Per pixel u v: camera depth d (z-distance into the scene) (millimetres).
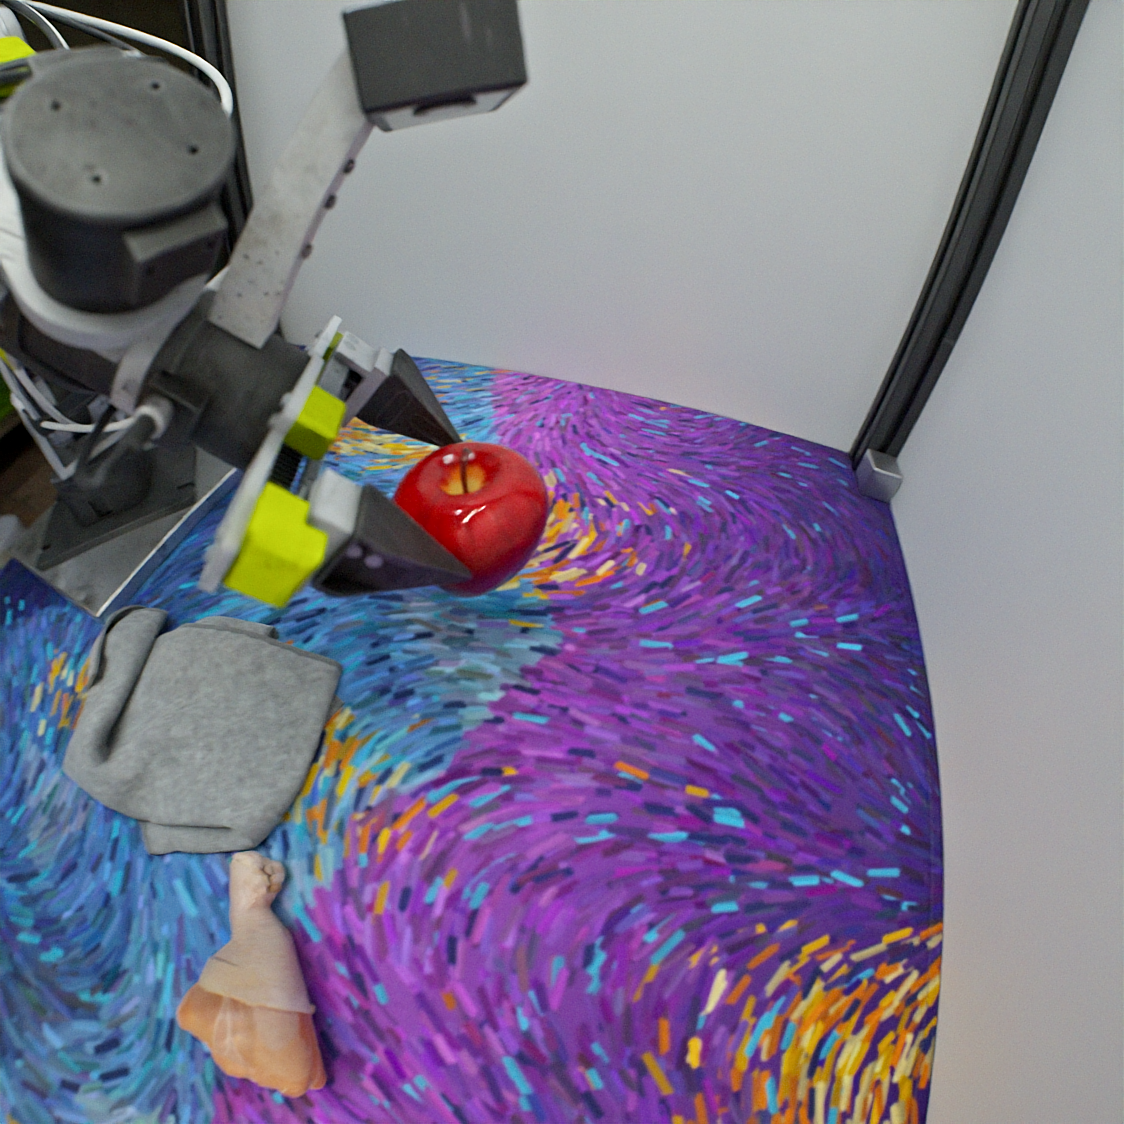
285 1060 121
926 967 186
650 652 327
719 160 345
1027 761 192
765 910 218
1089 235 173
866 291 386
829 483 473
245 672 272
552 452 467
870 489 457
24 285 73
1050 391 225
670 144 346
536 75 322
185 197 74
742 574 380
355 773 257
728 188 362
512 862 233
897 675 322
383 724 279
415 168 412
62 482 293
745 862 237
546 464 454
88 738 202
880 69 238
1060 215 197
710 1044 171
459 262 486
